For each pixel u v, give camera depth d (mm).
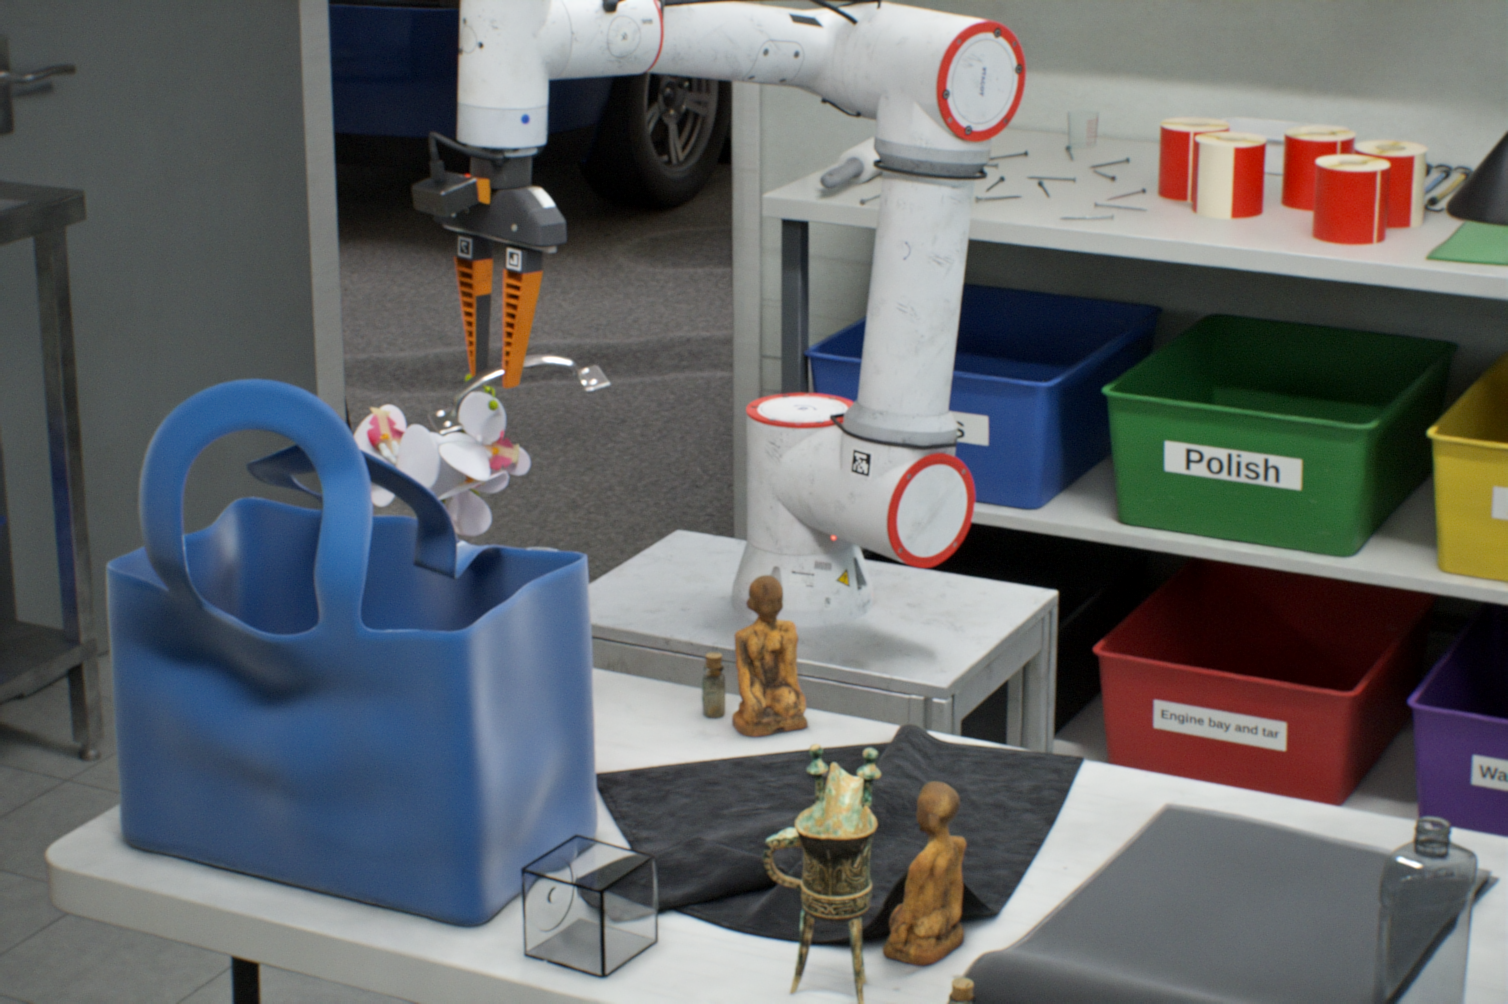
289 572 2653
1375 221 3995
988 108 2871
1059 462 4355
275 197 5331
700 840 2512
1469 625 4408
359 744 2389
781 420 3041
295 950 2419
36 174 4696
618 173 8113
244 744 2438
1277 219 4151
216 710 2454
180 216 5071
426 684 2349
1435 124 4456
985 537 4889
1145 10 4613
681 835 2573
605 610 3121
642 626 3076
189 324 5137
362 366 6780
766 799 2647
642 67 2680
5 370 4688
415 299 7366
